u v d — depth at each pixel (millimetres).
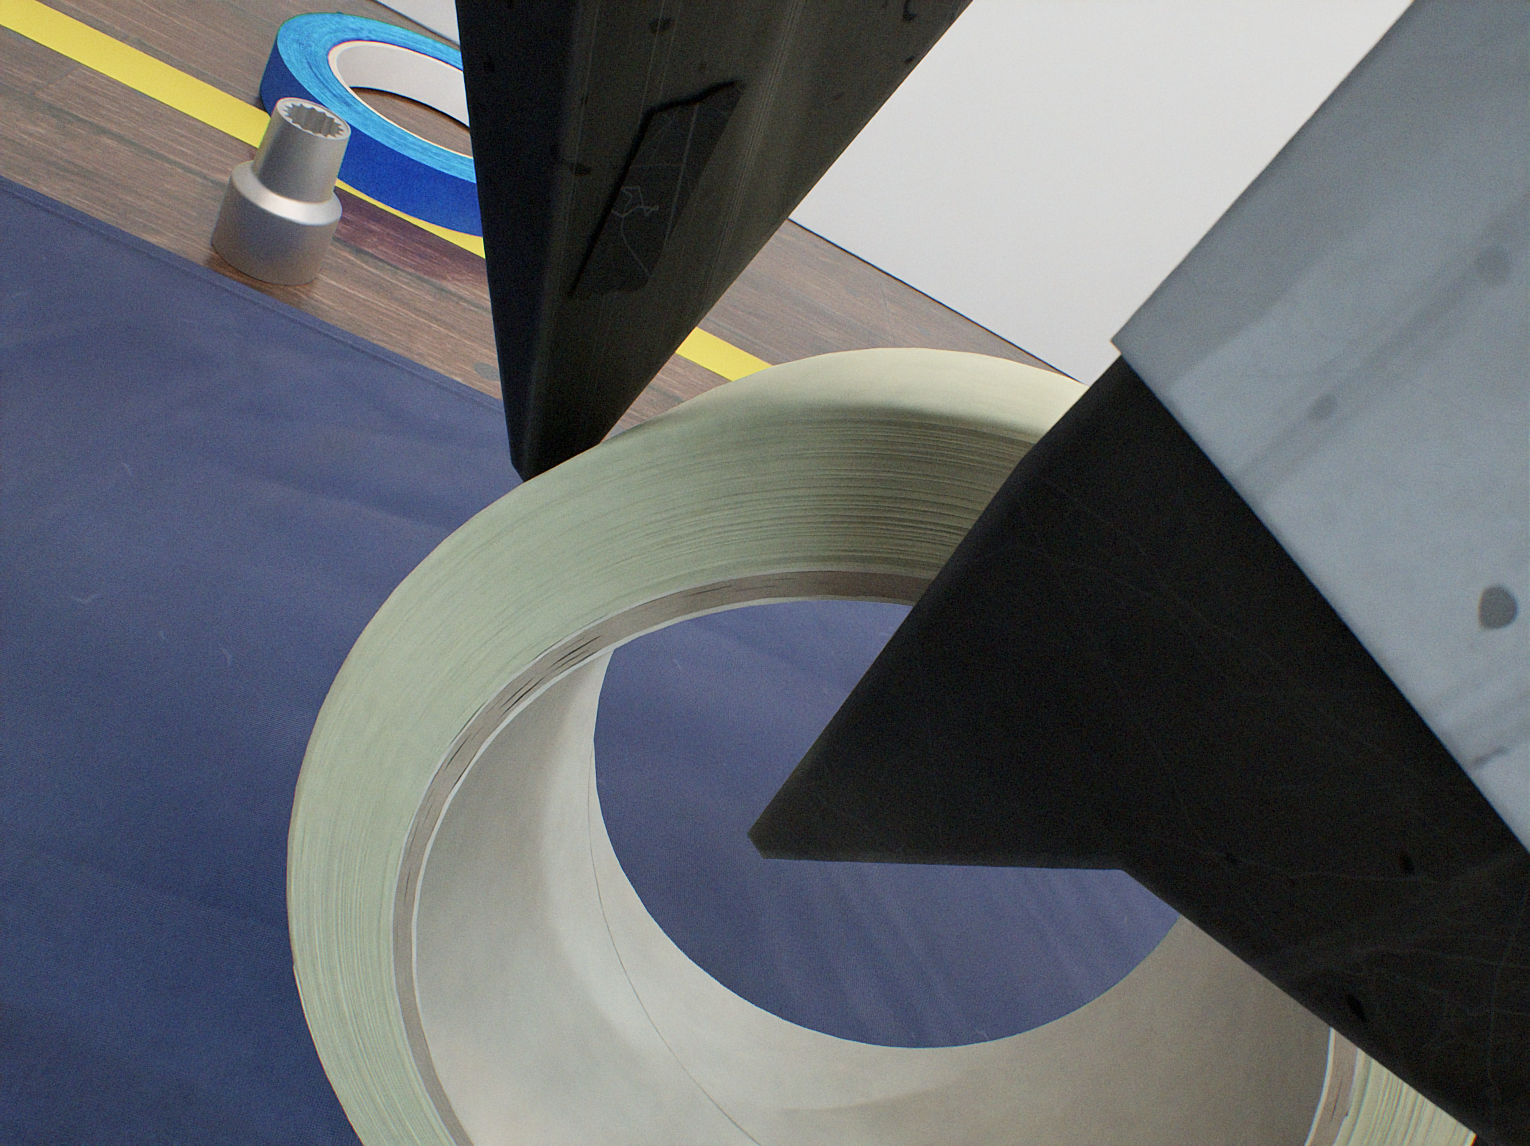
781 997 230
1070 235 579
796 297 502
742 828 259
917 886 275
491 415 320
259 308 299
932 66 526
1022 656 56
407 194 373
